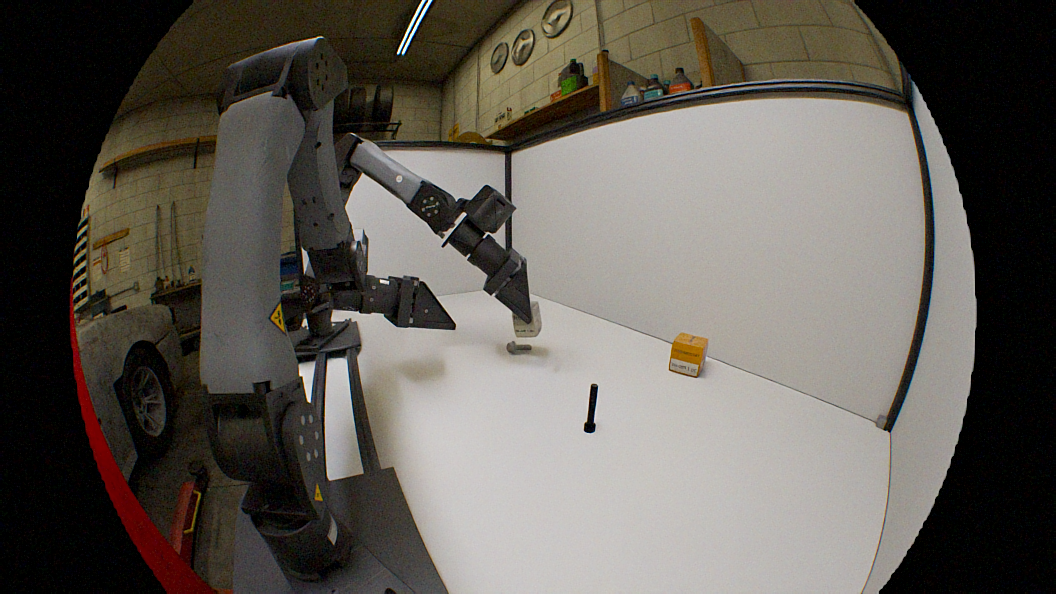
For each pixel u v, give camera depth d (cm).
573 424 40.9
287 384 15.8
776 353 46.0
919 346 18.3
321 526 14.8
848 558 10.1
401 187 50.6
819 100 27.3
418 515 25.3
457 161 105.9
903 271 21.6
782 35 60.1
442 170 104.0
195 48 84.2
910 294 20.6
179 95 136.8
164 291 183.7
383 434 37.4
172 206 194.4
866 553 8.6
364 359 60.1
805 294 39.8
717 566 17.2
